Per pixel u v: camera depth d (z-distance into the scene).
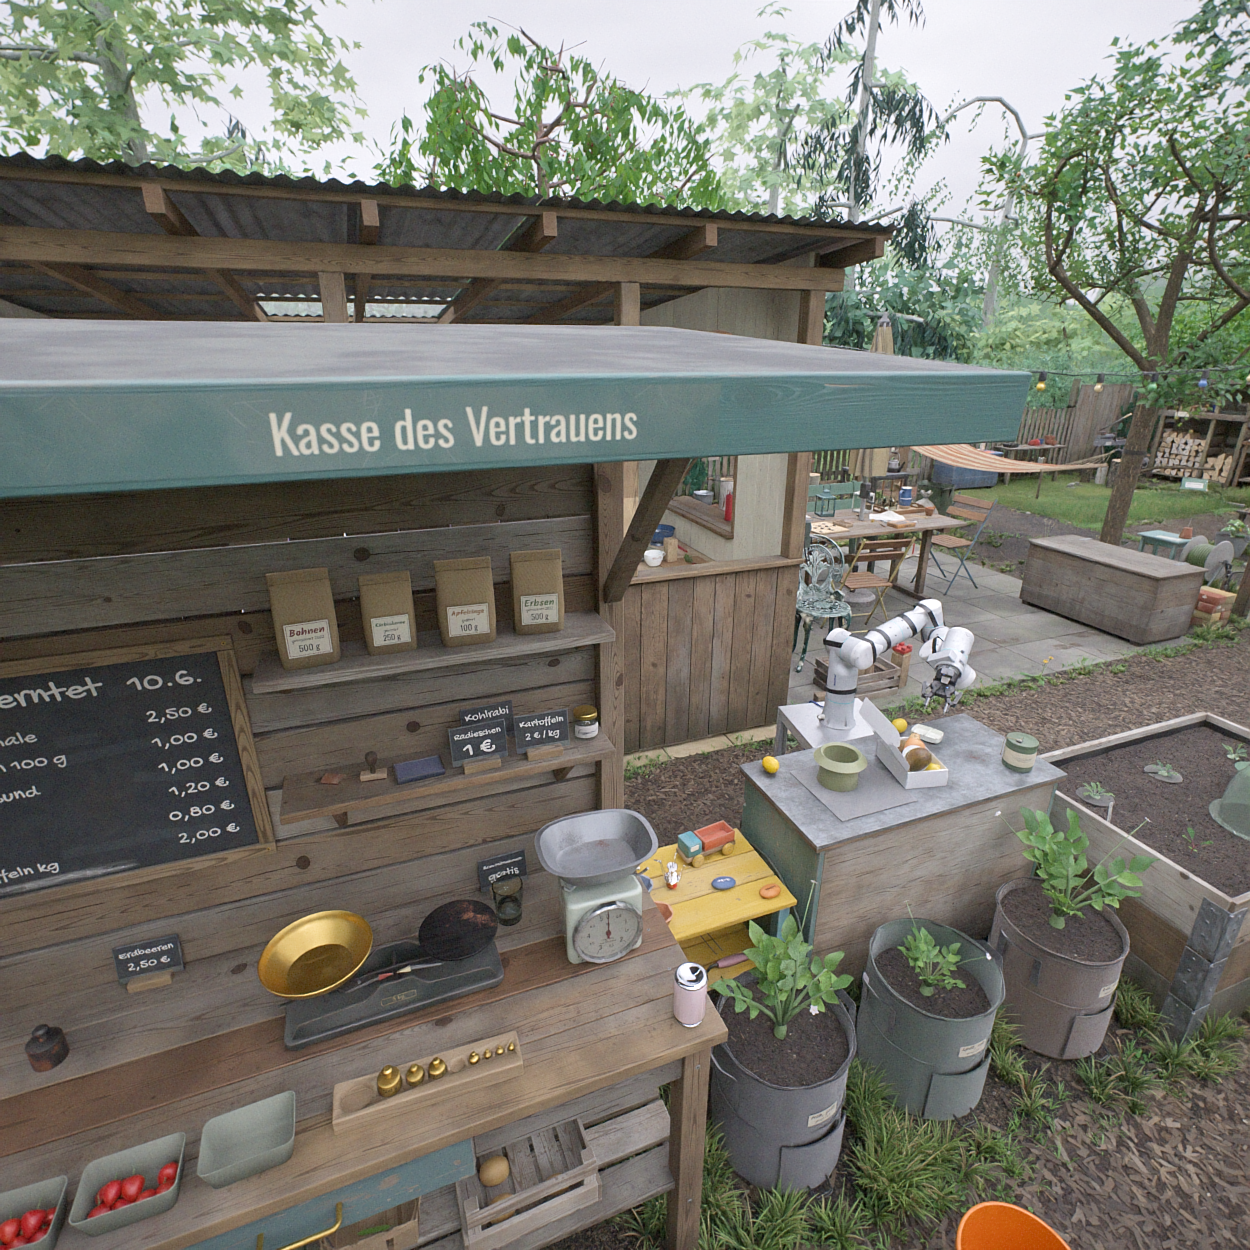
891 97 15.416
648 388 0.594
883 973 2.155
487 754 1.529
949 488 8.770
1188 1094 2.113
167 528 1.263
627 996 1.480
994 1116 2.063
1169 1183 1.900
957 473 10.975
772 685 4.071
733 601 3.776
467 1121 1.239
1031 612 6.007
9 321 1.075
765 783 2.378
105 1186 1.106
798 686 4.689
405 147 7.105
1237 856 2.338
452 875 1.733
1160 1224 1.812
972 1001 2.077
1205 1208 1.843
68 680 1.279
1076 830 2.174
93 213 2.590
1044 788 2.426
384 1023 1.418
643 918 1.683
